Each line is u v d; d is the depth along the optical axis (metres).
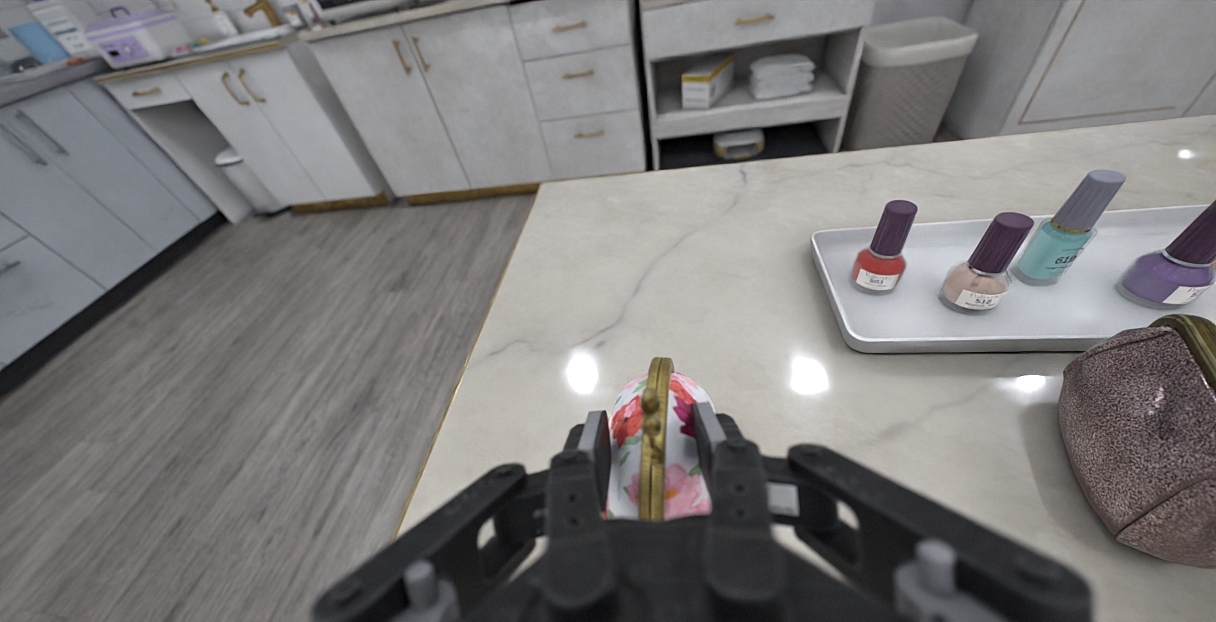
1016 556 0.070
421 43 1.684
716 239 0.427
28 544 1.214
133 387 1.634
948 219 0.389
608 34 1.583
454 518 0.103
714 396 0.301
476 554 0.103
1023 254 0.318
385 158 2.082
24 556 1.189
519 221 2.011
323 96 1.970
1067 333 0.284
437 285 1.761
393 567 0.088
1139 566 0.199
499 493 0.112
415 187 2.185
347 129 2.105
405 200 2.390
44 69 1.937
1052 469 0.233
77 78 1.930
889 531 0.087
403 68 1.762
